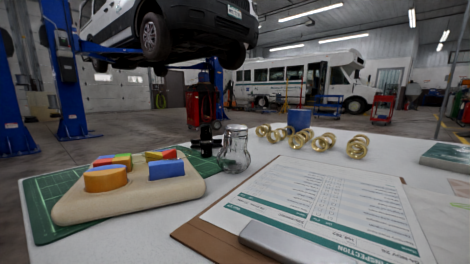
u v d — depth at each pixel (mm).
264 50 15493
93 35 4782
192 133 4105
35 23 6426
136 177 301
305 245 174
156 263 169
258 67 10507
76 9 7102
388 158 452
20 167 2197
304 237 196
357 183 316
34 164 2290
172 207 252
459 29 10811
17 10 6139
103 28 4181
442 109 3612
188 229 207
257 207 247
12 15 6024
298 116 643
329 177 338
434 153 430
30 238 197
